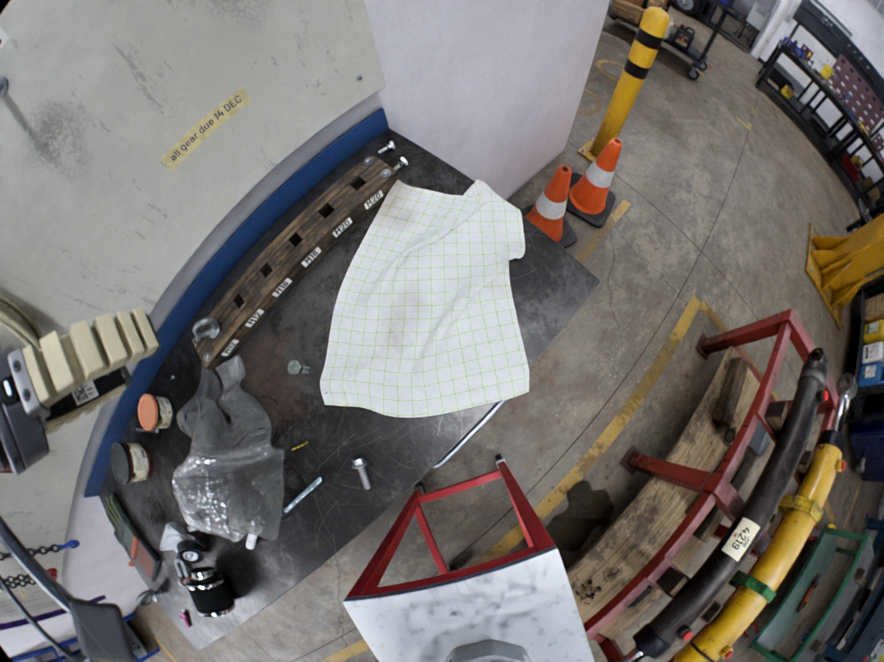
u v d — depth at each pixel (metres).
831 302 1.174
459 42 0.509
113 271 0.279
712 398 0.992
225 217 0.453
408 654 0.348
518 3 0.479
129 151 0.203
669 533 0.881
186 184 0.313
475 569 0.413
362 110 0.512
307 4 0.232
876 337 0.753
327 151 0.521
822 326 1.178
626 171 1.501
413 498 1.006
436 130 0.723
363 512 0.424
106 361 0.079
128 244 0.282
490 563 0.418
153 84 0.170
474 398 0.454
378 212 0.535
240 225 0.490
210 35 0.179
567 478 1.176
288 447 0.453
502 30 0.542
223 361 0.477
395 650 0.351
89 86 0.097
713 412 0.978
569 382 1.269
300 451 0.450
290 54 0.285
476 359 0.466
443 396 0.457
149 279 0.350
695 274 1.337
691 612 0.399
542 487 1.176
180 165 0.285
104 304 0.288
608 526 1.105
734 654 0.669
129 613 0.891
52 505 0.233
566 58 0.810
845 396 0.470
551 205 1.155
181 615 0.346
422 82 0.552
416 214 0.529
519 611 0.363
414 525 1.171
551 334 0.469
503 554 1.115
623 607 0.544
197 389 0.485
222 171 0.351
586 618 0.823
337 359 0.471
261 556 0.407
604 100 1.659
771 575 0.366
